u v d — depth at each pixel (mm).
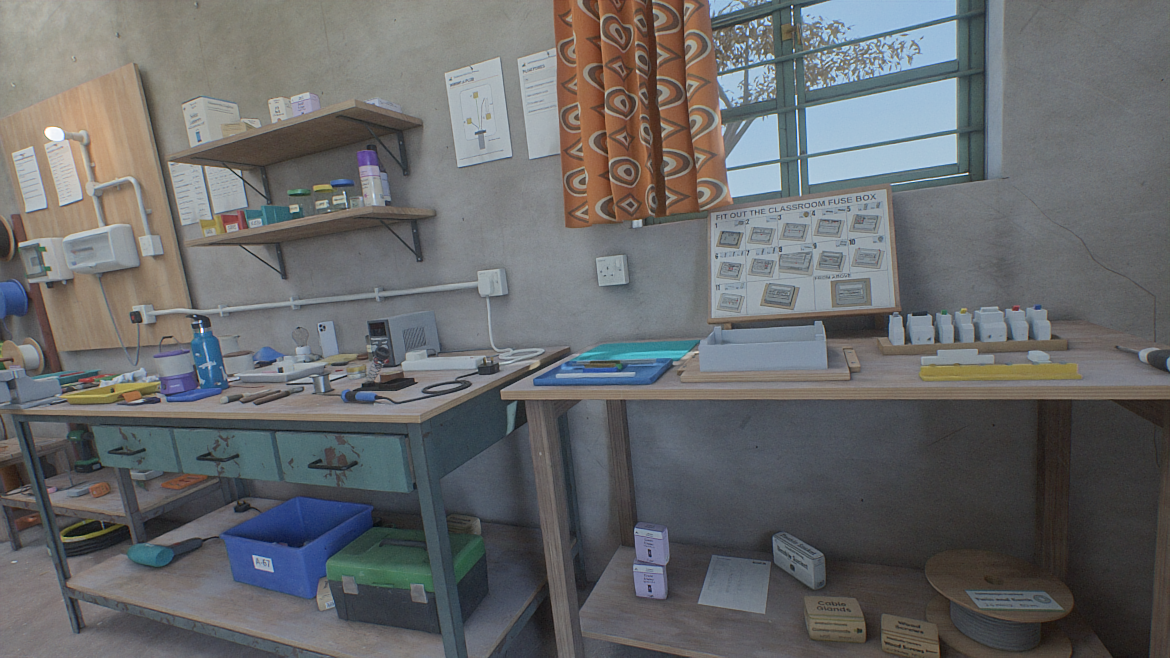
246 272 2289
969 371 871
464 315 1895
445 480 2072
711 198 1384
